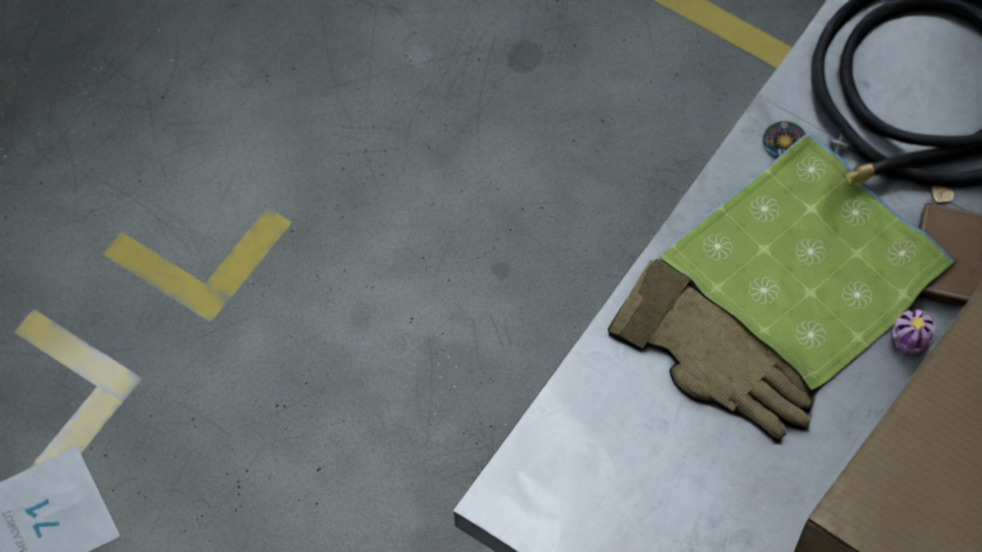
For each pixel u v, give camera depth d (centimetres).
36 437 286.8
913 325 193.1
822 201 202.3
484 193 302.5
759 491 191.3
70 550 280.1
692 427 193.8
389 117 307.6
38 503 282.8
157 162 304.3
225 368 291.2
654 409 194.5
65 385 290.0
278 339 293.0
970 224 200.8
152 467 285.2
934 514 162.7
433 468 285.4
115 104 308.2
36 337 292.7
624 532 189.6
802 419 192.6
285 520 282.2
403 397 289.6
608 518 190.2
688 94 309.4
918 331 193.0
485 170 304.1
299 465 285.4
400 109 308.1
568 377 195.8
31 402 288.9
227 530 281.6
